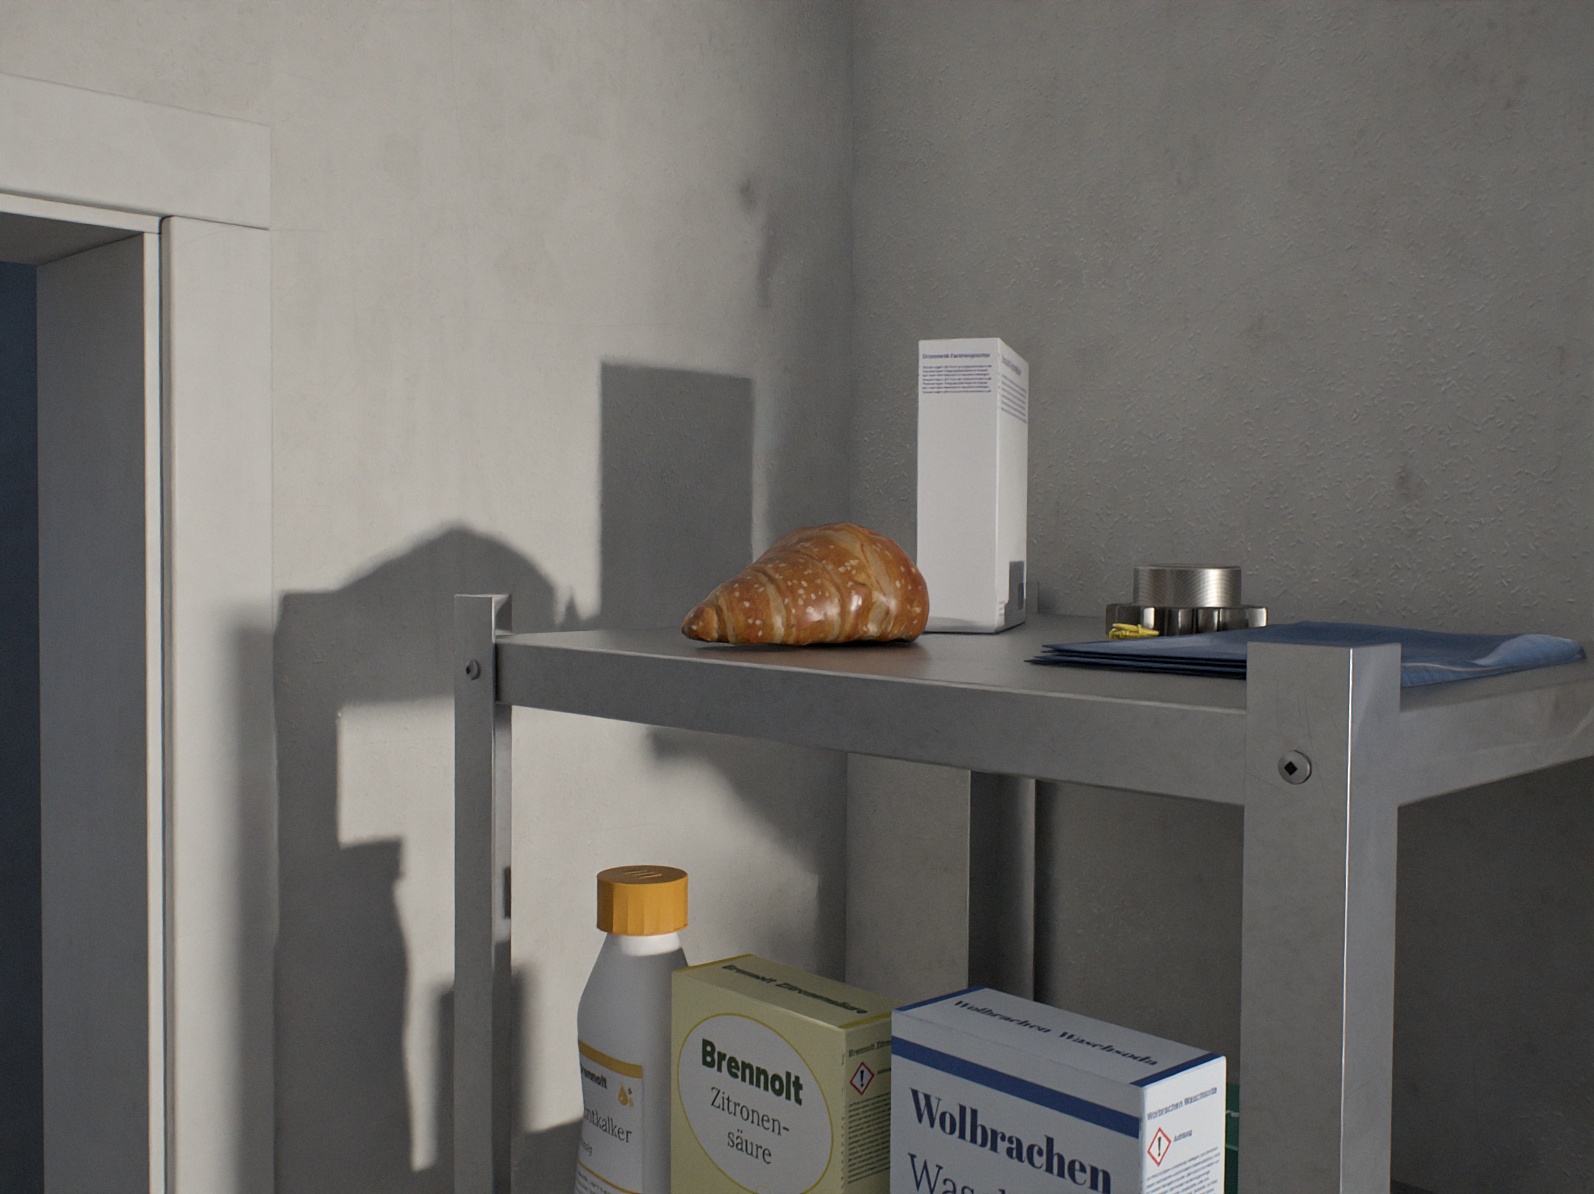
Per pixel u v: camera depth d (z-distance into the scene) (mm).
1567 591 812
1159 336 980
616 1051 721
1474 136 841
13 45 752
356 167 879
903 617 700
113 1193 849
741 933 1104
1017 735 525
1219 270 950
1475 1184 851
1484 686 542
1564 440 812
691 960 1072
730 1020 659
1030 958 1042
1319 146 903
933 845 1117
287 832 862
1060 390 1033
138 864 817
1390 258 875
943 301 1102
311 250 862
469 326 934
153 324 802
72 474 871
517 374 959
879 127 1141
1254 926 461
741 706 620
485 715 741
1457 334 850
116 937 840
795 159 1119
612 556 1014
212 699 817
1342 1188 445
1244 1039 464
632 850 1033
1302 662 449
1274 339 925
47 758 905
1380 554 882
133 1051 826
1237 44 939
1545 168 816
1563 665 635
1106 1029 580
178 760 805
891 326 1136
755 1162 648
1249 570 939
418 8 904
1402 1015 878
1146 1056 550
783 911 1133
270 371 834
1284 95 918
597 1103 738
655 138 1029
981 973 1051
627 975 725
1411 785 476
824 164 1140
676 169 1042
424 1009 926
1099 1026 583
